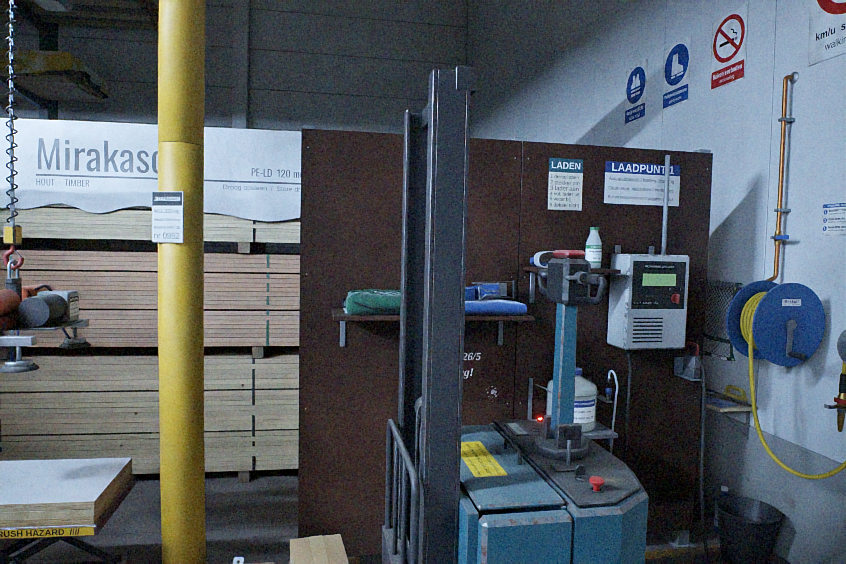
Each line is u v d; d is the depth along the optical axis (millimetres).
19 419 3422
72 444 3478
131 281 3494
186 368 2180
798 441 2756
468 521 1454
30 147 3331
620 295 2648
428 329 1491
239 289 3608
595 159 2708
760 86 3024
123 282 3486
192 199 2157
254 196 3568
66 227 3408
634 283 2595
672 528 2910
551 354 2732
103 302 3477
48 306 2036
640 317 2615
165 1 2088
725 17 3283
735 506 2951
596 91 4862
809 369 2701
